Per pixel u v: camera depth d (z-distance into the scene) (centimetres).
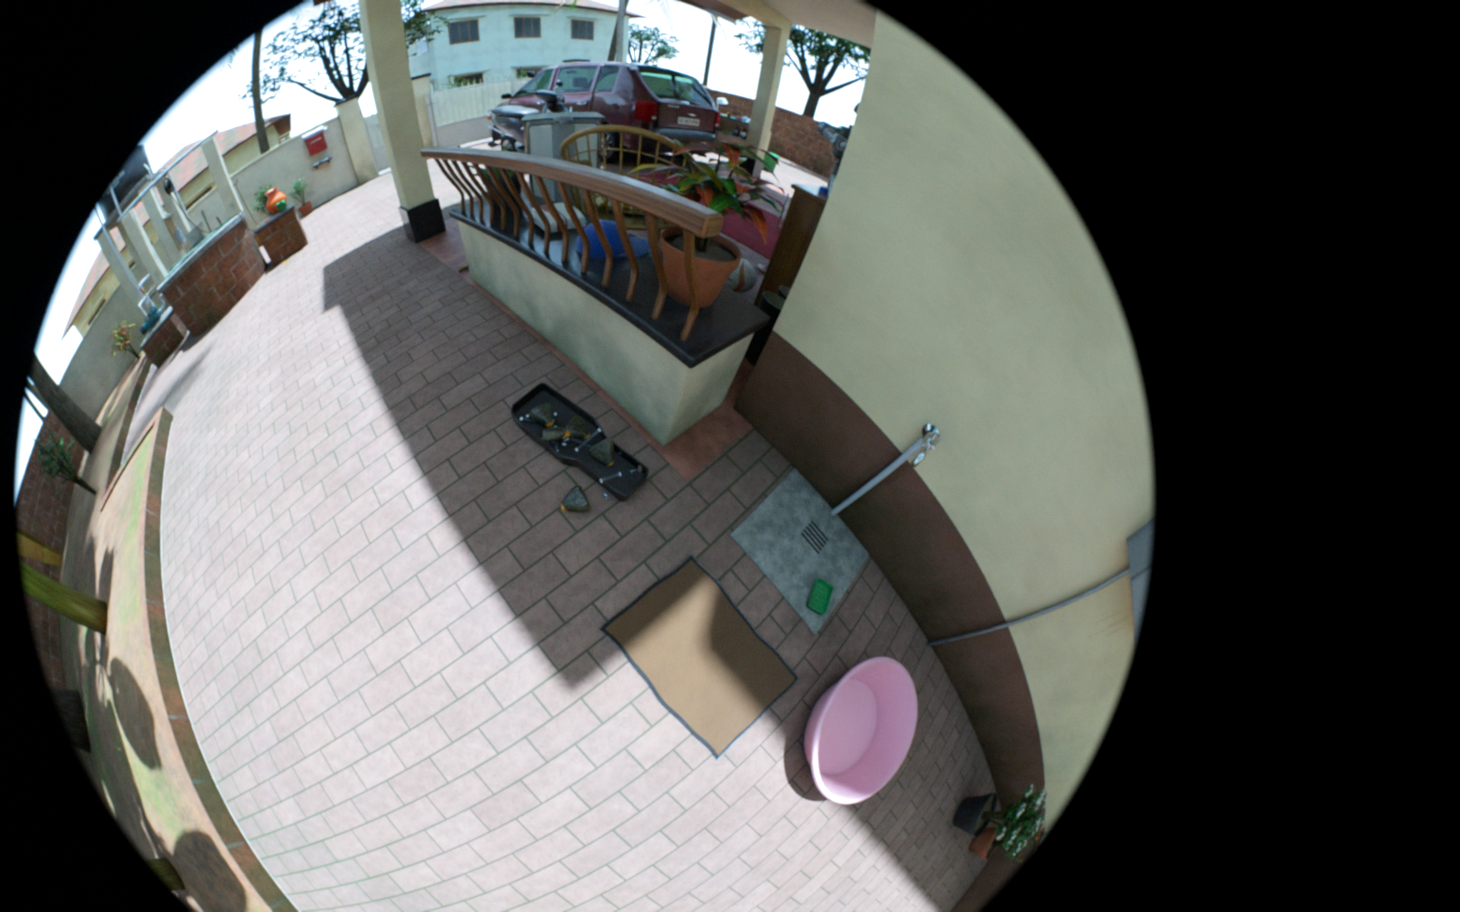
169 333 177.6
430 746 83.4
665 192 50.0
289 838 56.6
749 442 127.1
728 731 85.3
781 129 438.6
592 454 119.8
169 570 97.5
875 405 78.6
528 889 62.6
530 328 152.0
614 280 96.7
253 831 52.1
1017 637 48.2
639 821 74.8
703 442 126.6
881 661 77.4
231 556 104.3
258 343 166.2
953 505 66.5
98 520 90.8
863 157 35.2
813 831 66.4
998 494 50.0
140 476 107.9
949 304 42.4
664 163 311.5
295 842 56.5
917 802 60.9
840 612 99.8
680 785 79.6
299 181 262.0
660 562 108.4
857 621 98.0
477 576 106.1
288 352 156.7
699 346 84.4
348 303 172.5
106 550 82.3
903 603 99.2
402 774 78.3
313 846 58.0
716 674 92.9
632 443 125.9
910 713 69.8
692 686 91.8
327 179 308.8
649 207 52.1
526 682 93.3
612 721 88.8
